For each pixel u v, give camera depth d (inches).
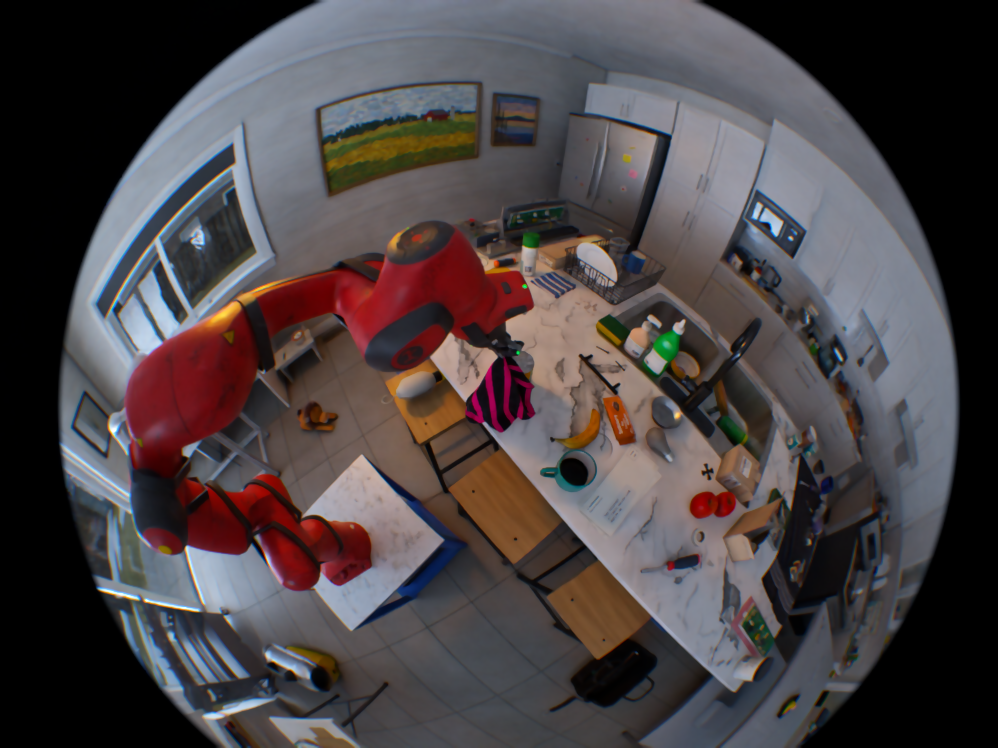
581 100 53.54
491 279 13.90
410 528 27.34
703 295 74.09
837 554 19.05
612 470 25.89
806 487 24.06
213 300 39.63
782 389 60.53
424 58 18.82
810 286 42.66
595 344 34.53
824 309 40.49
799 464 26.27
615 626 25.45
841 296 26.18
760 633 12.83
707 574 19.95
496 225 44.80
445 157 59.51
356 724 19.67
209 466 51.24
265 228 39.95
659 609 18.56
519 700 33.30
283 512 14.07
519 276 14.10
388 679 33.21
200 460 51.11
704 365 41.01
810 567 29.08
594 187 73.29
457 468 61.91
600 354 33.70
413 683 33.81
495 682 36.25
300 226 48.76
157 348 2.58
